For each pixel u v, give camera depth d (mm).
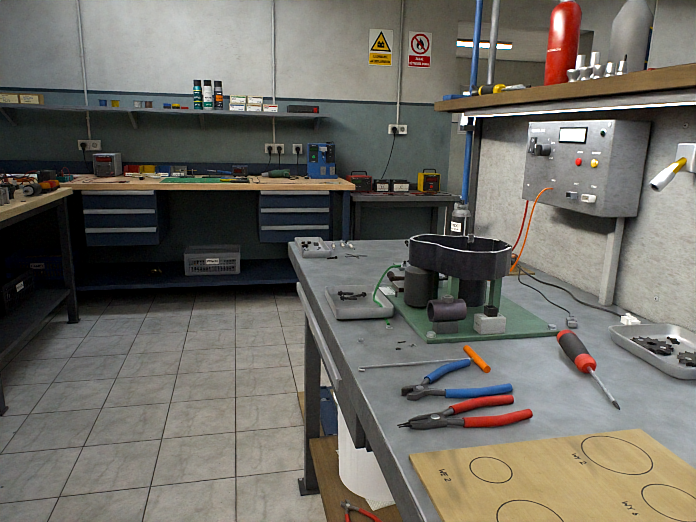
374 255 1530
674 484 531
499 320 909
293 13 4031
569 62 1130
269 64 4081
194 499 1787
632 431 626
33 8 3665
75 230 4065
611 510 491
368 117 4342
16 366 2742
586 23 4553
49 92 3807
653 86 806
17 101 3609
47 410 2324
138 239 3474
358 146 4382
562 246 1297
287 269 4046
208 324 3402
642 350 829
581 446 592
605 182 1007
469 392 704
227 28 3958
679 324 958
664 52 4777
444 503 495
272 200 3602
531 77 10003
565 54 1126
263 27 4009
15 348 2963
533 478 535
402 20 4202
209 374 2705
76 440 2107
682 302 950
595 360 839
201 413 2330
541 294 1185
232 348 3036
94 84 3856
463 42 7813
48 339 3100
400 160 4487
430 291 1028
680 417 672
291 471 1947
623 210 1028
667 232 979
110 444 2086
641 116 1035
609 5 4559
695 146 868
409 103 4388
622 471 550
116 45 3827
